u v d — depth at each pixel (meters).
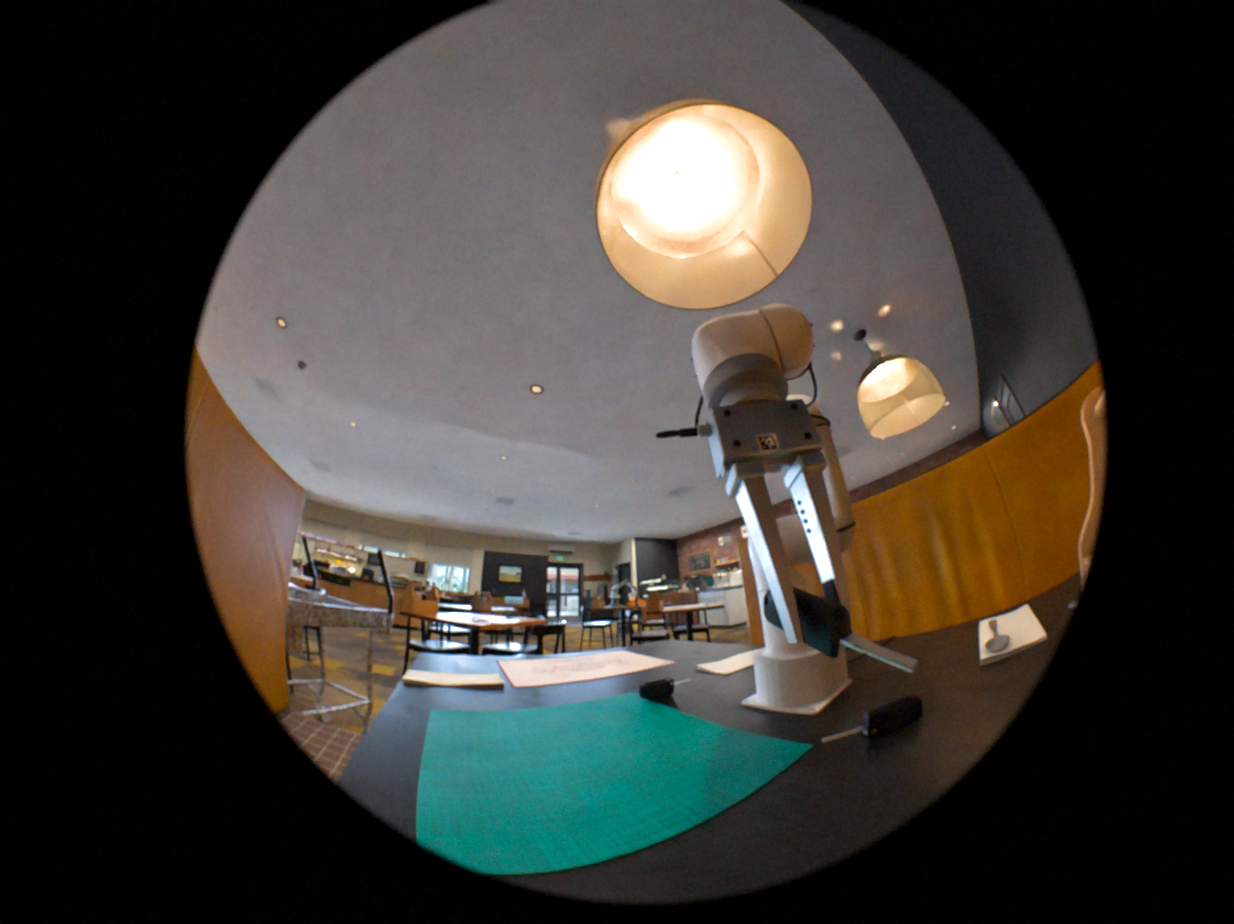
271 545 0.389
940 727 0.118
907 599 0.755
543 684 0.490
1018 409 1.548
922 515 0.795
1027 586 0.400
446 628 2.855
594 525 8.658
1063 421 0.377
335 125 0.458
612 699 0.416
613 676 0.567
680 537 11.408
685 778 0.178
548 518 7.723
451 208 1.127
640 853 0.083
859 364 2.411
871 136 0.829
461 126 0.788
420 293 1.516
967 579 0.596
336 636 2.398
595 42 0.571
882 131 0.783
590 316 1.878
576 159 1.045
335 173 0.695
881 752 0.133
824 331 2.067
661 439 3.424
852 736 0.179
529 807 0.125
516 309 1.759
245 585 0.250
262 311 1.111
